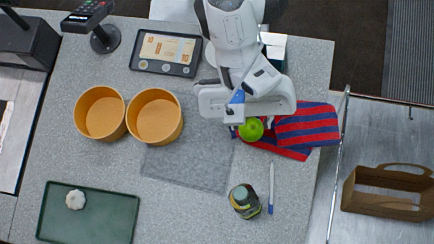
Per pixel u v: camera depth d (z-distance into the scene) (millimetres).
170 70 1356
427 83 2110
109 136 1273
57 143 1349
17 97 1411
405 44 2173
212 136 1287
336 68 2195
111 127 1328
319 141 1235
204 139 1288
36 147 1356
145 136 1304
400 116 1583
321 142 1235
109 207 1273
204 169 1267
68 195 1264
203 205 1246
